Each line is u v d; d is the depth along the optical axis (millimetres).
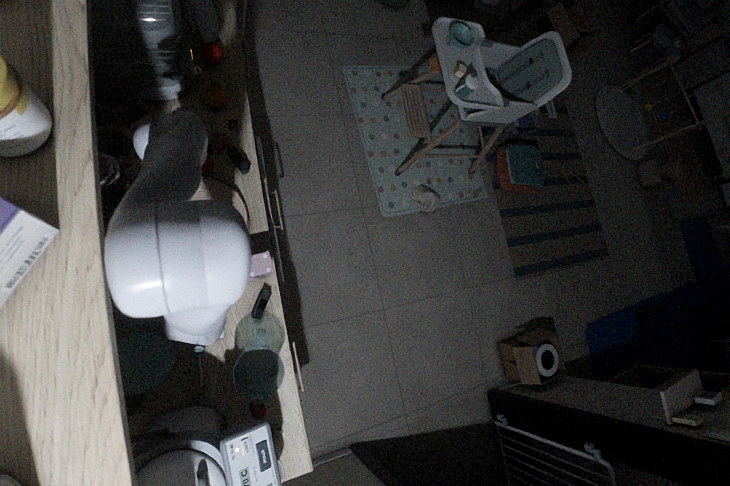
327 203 2039
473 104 1539
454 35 1591
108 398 327
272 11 2170
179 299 263
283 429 941
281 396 957
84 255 344
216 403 897
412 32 2551
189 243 257
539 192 2670
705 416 1309
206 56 1024
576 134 3001
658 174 3059
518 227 2517
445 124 2471
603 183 3001
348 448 1774
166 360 738
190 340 627
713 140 3692
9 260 287
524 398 1913
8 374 302
